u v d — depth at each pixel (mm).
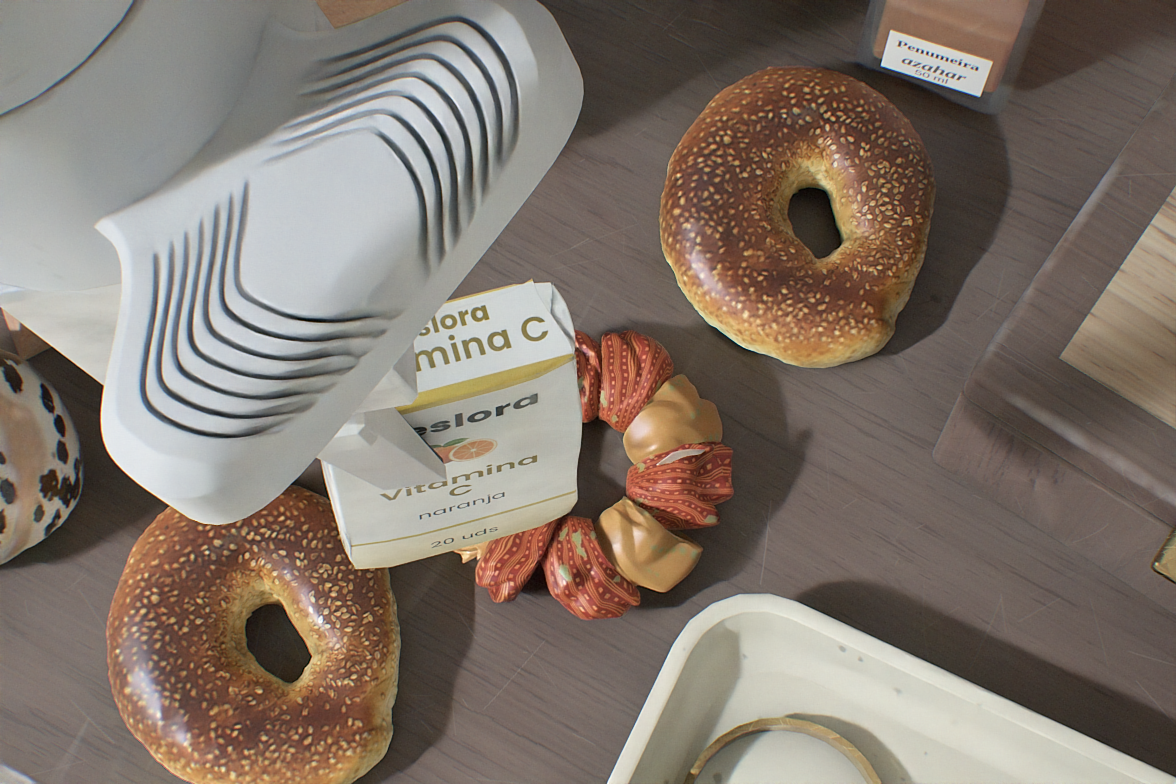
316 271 338
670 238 809
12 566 791
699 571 791
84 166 337
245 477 340
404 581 790
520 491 587
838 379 813
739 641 772
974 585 790
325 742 749
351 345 341
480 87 342
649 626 785
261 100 350
